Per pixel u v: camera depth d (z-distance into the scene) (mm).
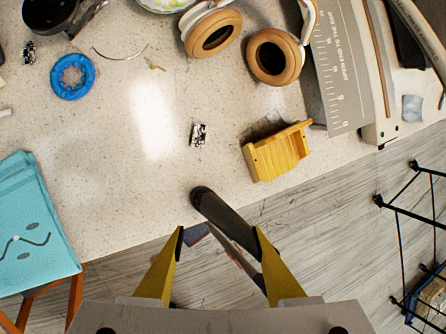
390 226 2063
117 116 422
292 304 105
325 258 1851
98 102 408
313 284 1861
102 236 442
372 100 508
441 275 2322
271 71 459
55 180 402
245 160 506
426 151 2103
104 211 438
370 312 2228
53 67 357
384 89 513
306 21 368
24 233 375
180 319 83
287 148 521
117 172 436
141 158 445
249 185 516
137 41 411
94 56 392
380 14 566
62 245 398
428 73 660
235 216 353
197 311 87
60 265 396
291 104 518
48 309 1272
